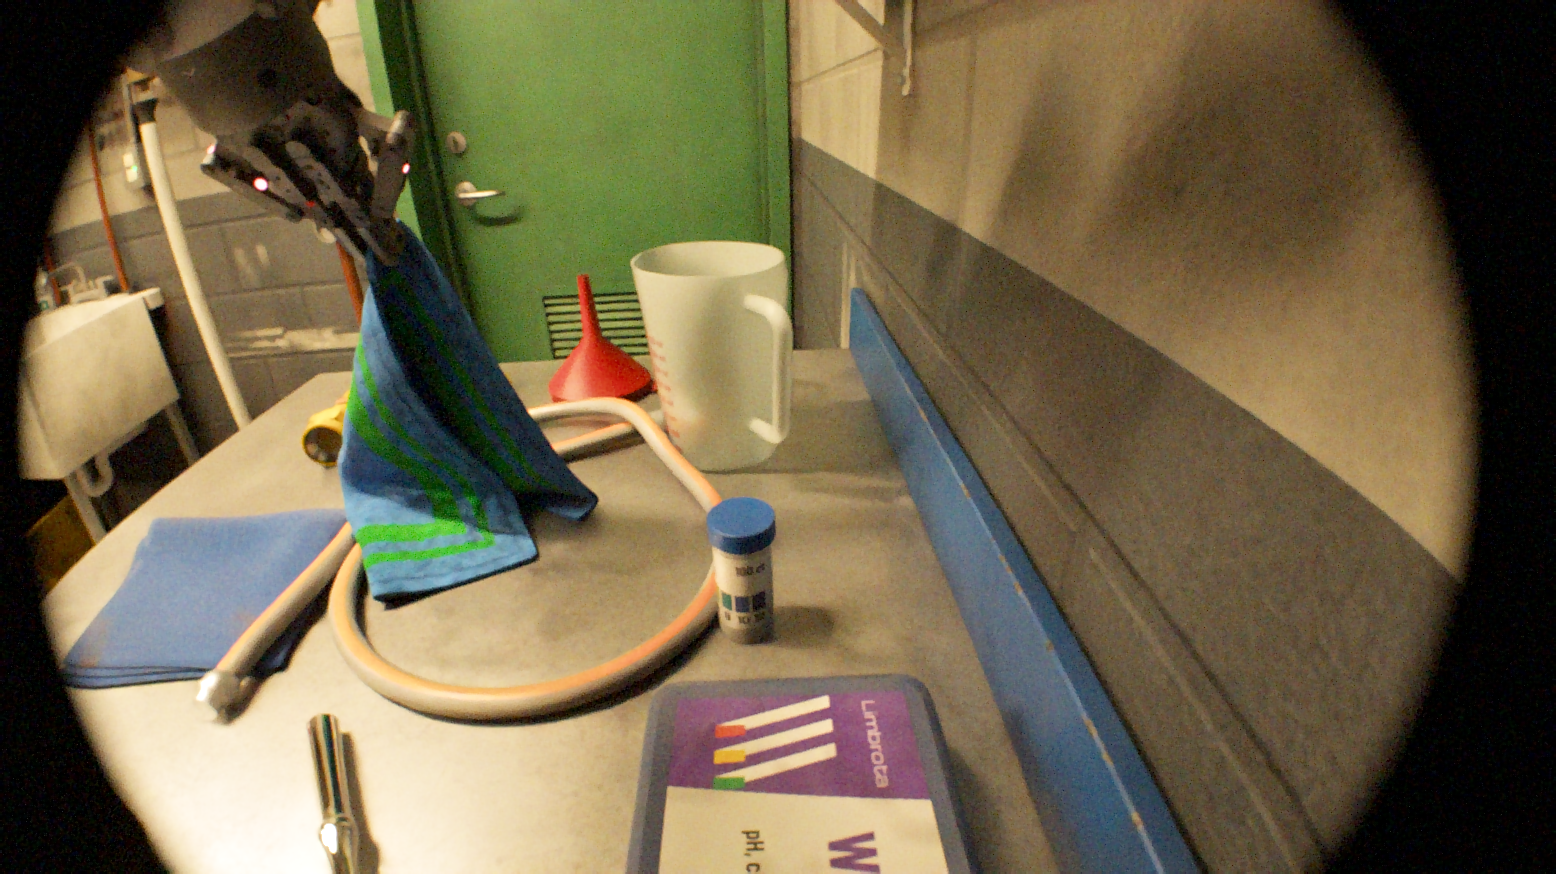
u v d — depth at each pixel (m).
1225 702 0.167
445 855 0.252
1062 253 0.263
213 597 0.394
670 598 0.395
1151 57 0.187
